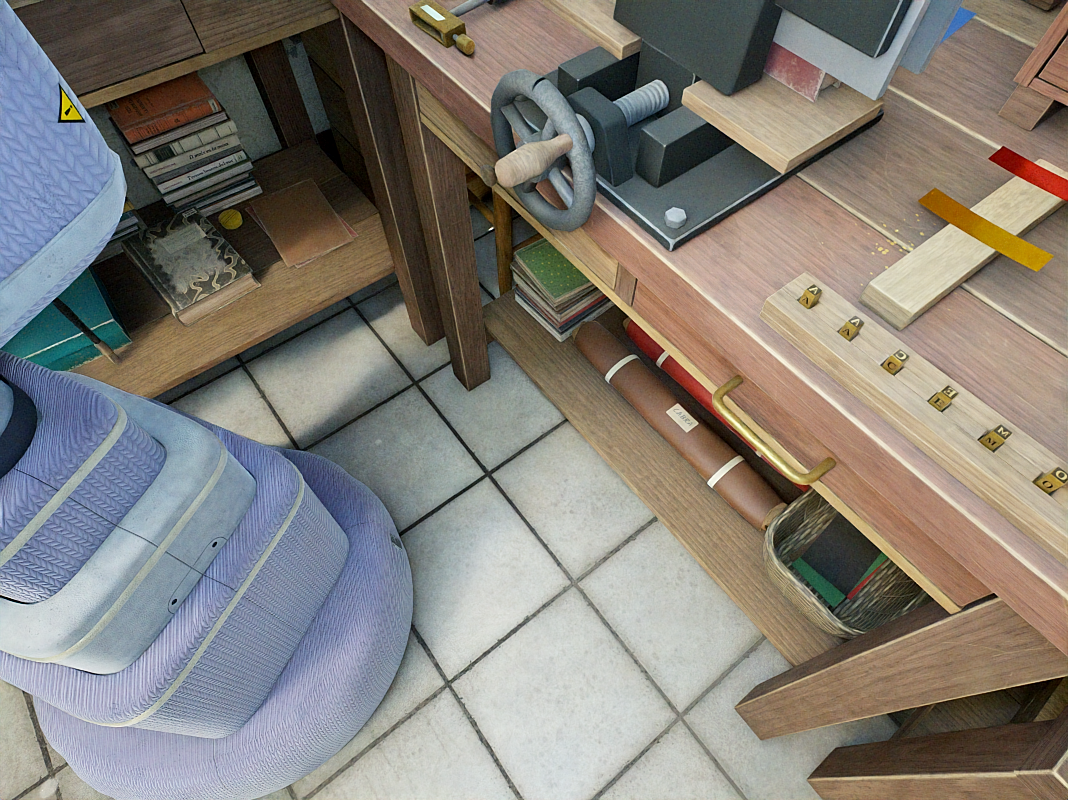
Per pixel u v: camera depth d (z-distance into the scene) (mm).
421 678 1124
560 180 490
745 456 1139
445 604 1189
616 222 516
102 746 913
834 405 426
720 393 568
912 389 406
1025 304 467
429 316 1414
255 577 799
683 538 1061
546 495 1300
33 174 402
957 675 553
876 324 432
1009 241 470
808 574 1019
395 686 1117
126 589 654
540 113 563
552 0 560
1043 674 472
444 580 1211
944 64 617
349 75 948
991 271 484
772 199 525
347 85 978
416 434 1373
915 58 442
